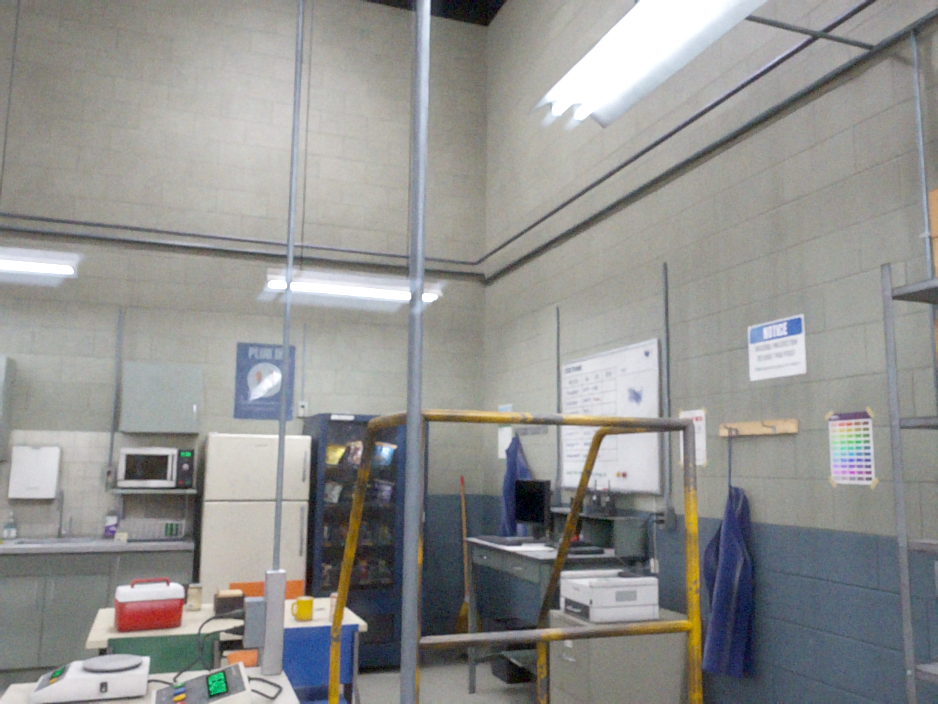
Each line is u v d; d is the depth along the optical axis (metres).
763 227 3.715
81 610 5.239
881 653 2.964
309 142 6.770
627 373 4.744
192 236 6.343
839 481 3.199
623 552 4.414
